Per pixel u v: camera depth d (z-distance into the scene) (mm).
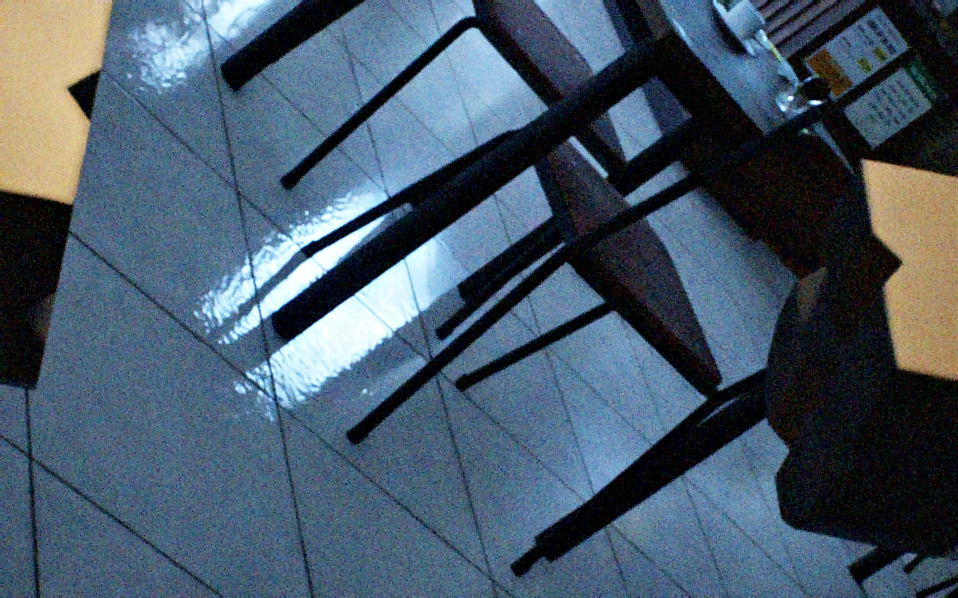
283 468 3094
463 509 3608
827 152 3211
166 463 2794
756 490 5454
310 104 4255
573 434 4405
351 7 4131
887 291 130
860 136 7527
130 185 3249
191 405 2963
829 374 140
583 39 7287
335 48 4650
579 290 5166
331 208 3978
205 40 3952
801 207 3285
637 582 4168
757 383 3545
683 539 4620
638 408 4964
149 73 3605
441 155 4851
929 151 9278
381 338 3778
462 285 4333
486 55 5868
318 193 3967
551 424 4319
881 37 7295
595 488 4308
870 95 7429
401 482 3446
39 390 2627
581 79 4086
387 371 3703
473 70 5628
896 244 133
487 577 3512
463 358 4099
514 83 5953
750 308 6886
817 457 135
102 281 2963
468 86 5473
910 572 6420
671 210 6763
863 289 135
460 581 3403
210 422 2982
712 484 5115
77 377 2731
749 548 5045
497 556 3609
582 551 4001
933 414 128
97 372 2786
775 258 7899
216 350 3147
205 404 3003
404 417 3637
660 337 3443
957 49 7493
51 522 2463
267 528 2930
